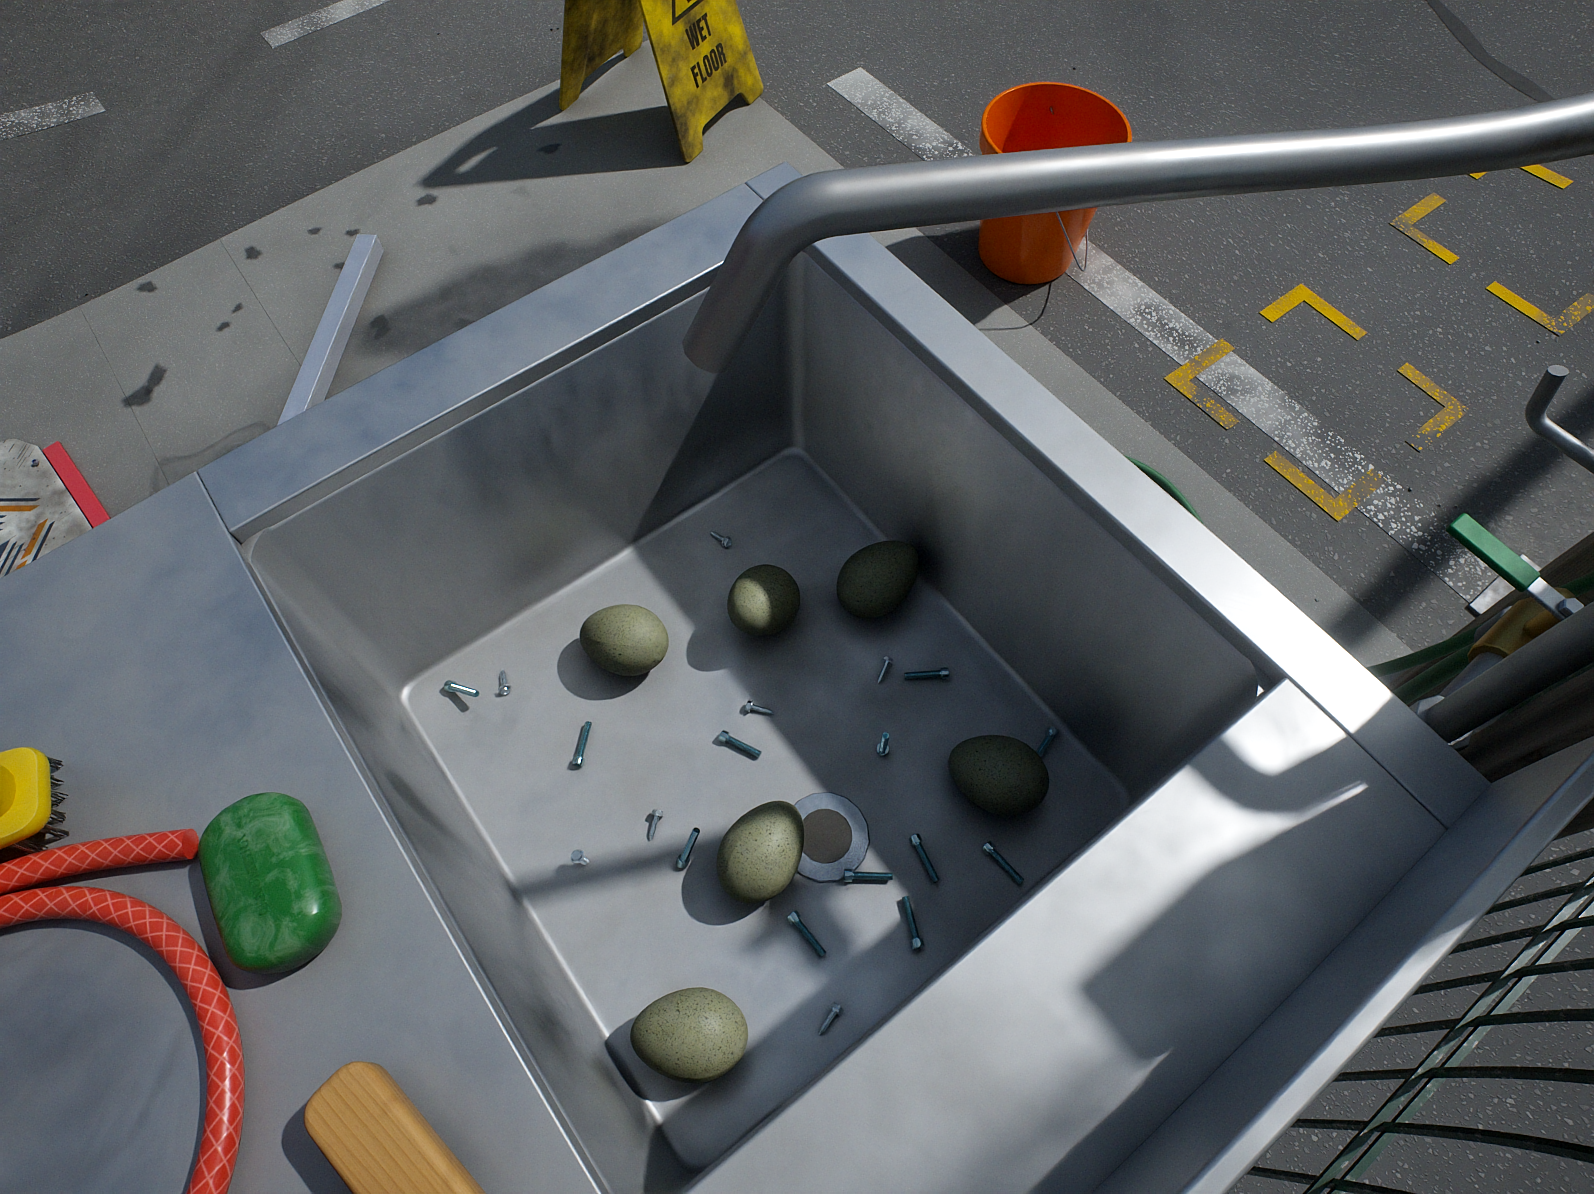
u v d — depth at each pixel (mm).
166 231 1936
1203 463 1631
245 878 440
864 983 678
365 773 503
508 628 813
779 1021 667
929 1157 412
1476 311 1796
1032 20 2241
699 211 690
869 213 310
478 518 696
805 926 691
